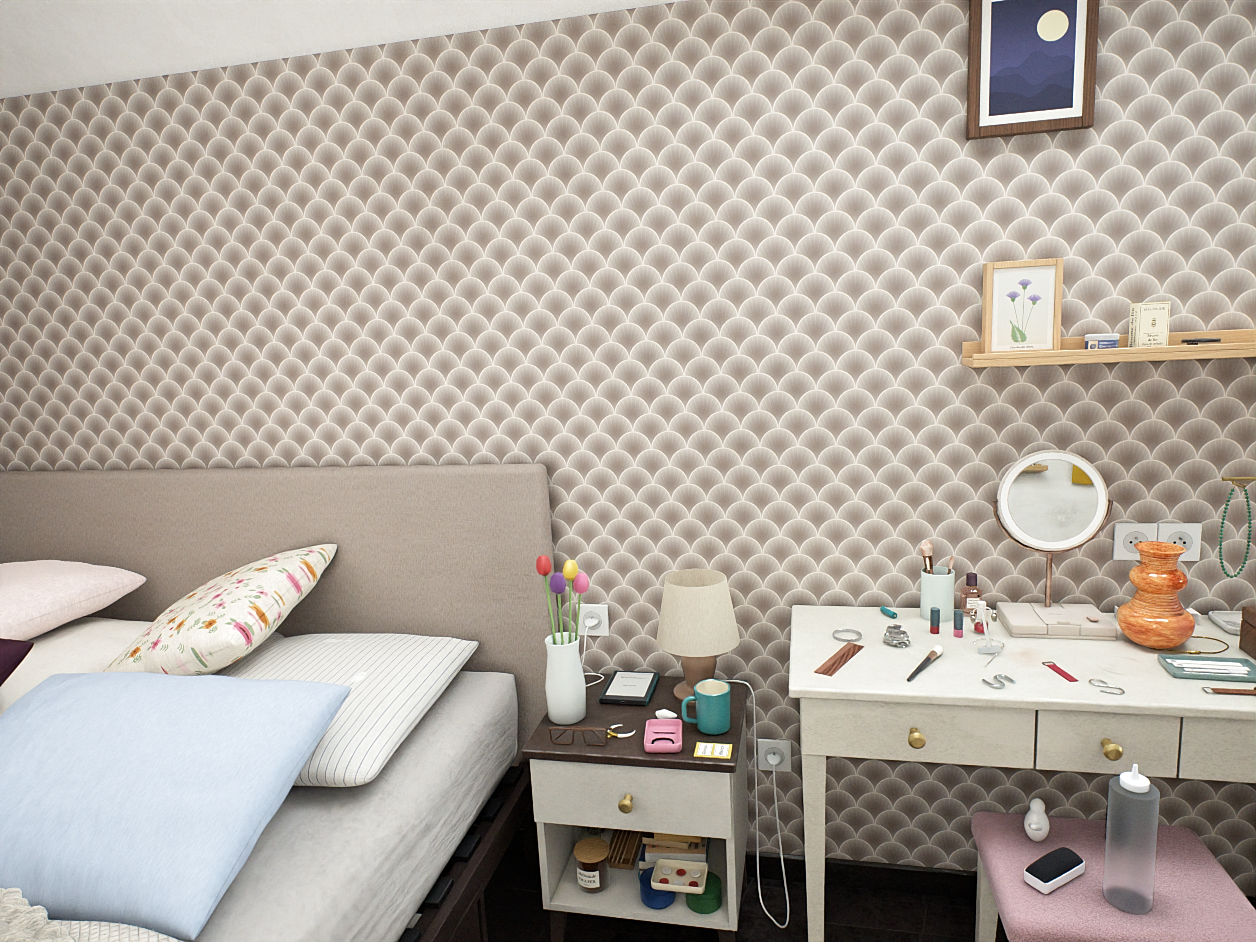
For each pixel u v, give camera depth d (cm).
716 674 201.0
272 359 212.0
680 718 179.5
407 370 204.2
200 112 203.7
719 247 182.3
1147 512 173.0
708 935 188.7
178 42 194.6
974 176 168.5
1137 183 162.4
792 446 186.8
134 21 190.1
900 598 187.7
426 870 152.0
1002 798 191.1
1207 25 155.2
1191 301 164.1
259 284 208.9
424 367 203.1
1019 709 141.3
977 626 168.0
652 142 181.3
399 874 142.3
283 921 117.9
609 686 194.6
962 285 172.8
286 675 173.7
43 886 115.4
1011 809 191.1
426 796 153.6
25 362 229.2
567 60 182.1
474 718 180.3
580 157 185.3
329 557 206.0
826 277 178.5
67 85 209.6
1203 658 149.4
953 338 175.1
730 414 188.6
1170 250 163.3
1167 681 142.7
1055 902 131.3
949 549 183.3
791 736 199.7
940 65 166.2
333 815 143.4
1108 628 161.1
